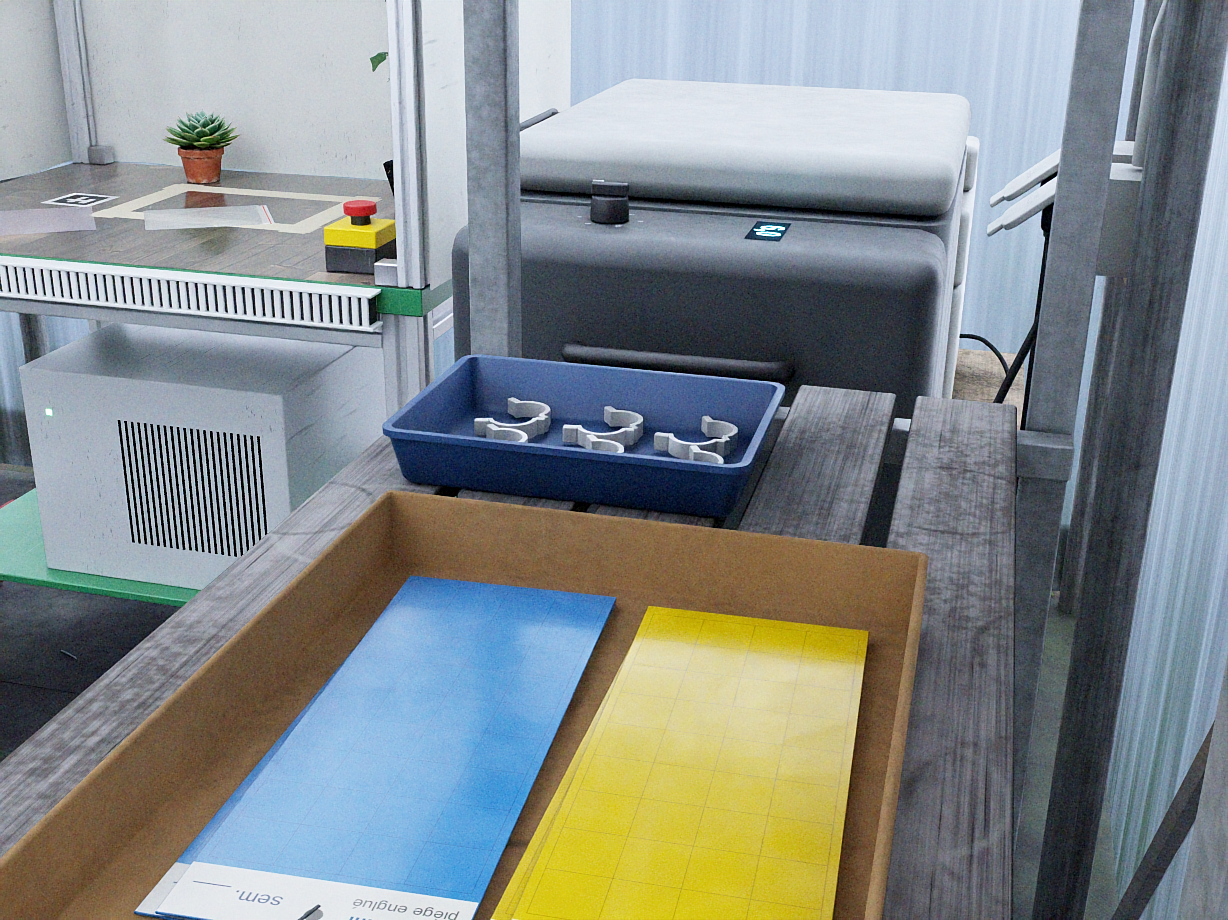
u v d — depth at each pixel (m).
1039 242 2.386
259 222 2.035
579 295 1.240
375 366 2.207
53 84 2.382
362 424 2.185
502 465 0.797
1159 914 1.494
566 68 2.151
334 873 0.486
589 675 0.620
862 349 1.195
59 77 2.394
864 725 0.586
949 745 0.581
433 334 1.799
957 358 2.258
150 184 2.272
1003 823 0.533
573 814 0.519
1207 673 1.376
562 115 1.479
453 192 1.741
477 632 0.643
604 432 0.898
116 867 0.495
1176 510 1.676
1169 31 0.918
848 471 0.850
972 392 2.108
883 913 0.486
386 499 0.704
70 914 0.473
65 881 0.472
